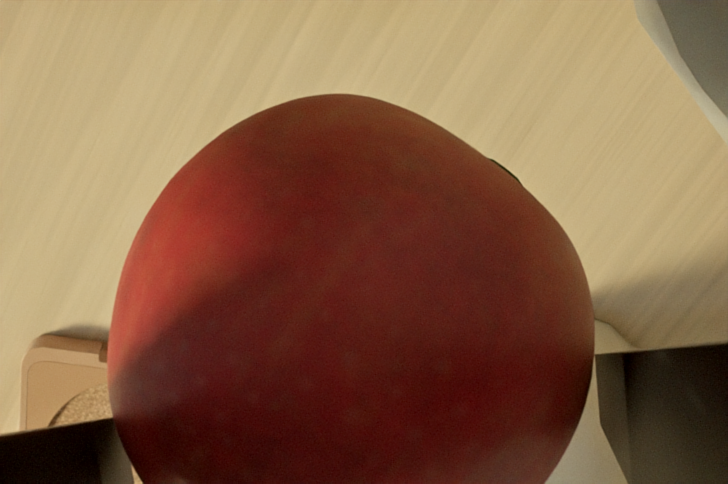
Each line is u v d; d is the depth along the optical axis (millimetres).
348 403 108
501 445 115
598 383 141
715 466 106
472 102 262
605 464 228
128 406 121
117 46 253
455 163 123
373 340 109
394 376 109
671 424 115
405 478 111
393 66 257
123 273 130
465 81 259
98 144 265
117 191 272
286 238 113
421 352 110
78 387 293
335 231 113
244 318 111
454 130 265
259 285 111
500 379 114
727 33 179
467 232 117
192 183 124
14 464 106
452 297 112
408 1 249
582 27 253
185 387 113
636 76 259
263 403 109
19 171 269
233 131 129
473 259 115
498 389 114
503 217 121
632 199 275
